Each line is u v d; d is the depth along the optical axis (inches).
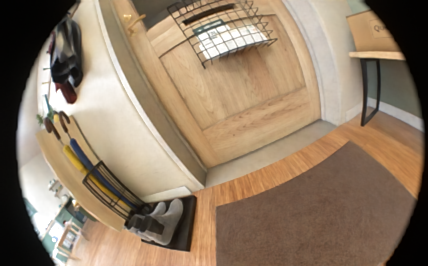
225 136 22.38
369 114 9.17
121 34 7.51
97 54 5.87
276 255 6.55
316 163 13.48
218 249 9.92
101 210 12.37
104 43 5.32
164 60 14.26
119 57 8.47
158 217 13.25
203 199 19.63
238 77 16.90
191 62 15.11
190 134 21.87
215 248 10.43
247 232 10.74
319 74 13.60
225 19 10.19
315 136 17.64
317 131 18.20
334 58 7.86
